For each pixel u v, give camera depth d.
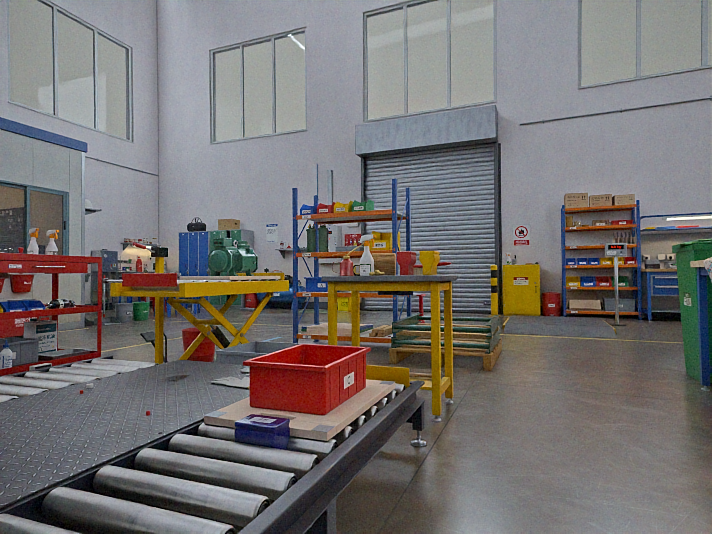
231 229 10.289
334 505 1.093
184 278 3.080
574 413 2.343
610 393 2.738
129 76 10.975
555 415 2.308
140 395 1.727
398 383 1.896
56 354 3.206
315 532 1.066
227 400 1.640
